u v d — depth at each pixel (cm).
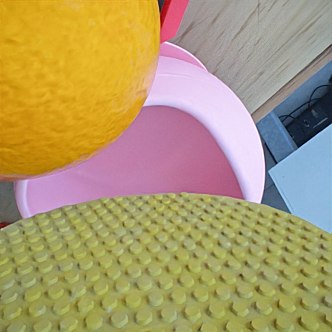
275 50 19.6
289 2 17.5
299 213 116.2
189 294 6.4
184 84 13.4
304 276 6.8
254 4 17.2
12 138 6.4
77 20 5.9
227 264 7.1
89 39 6.1
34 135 6.6
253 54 19.4
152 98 12.7
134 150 21.6
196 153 22.5
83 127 7.1
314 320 5.6
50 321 5.8
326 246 7.7
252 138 14.8
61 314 6.0
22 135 6.4
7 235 8.6
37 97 6.0
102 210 9.7
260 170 15.2
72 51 6.0
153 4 7.8
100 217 9.4
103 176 22.3
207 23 17.3
